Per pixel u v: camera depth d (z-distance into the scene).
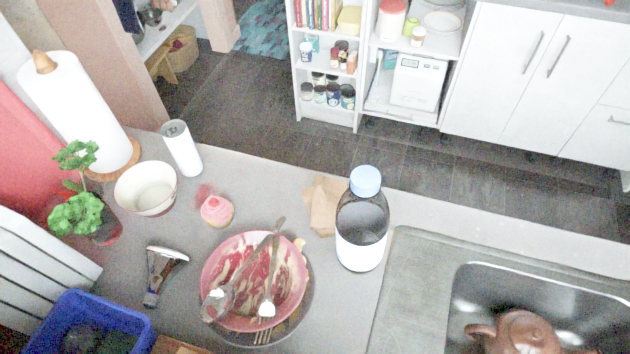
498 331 0.710
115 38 1.677
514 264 0.709
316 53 1.959
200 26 2.702
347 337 0.644
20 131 0.721
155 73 2.453
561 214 1.836
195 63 2.610
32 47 1.341
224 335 0.632
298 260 0.665
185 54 2.485
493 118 1.800
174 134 0.753
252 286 0.685
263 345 0.620
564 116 1.669
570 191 1.913
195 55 2.612
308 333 0.649
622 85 1.474
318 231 0.763
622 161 1.758
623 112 1.563
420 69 1.828
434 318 0.655
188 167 0.820
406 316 0.659
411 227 0.760
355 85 2.125
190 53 2.538
